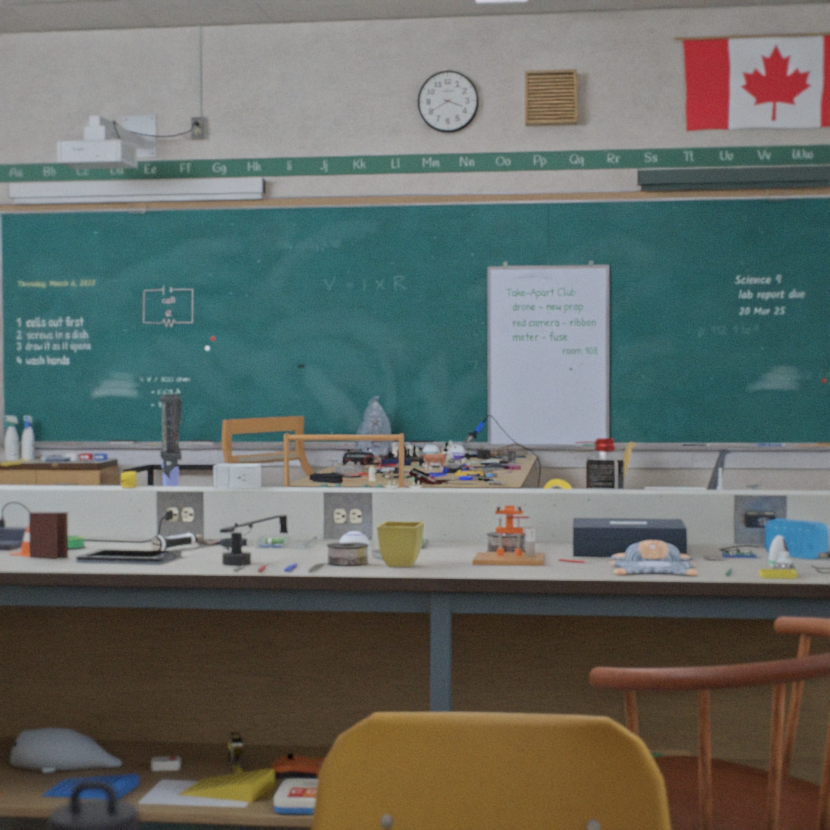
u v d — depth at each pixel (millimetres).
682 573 2734
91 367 7214
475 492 3279
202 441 7096
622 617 3286
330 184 7034
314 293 7052
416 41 6953
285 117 7050
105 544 3272
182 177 7127
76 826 802
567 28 6857
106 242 7180
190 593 2848
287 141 7053
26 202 7166
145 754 3330
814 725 3239
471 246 6943
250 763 3250
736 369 6802
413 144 6973
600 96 6849
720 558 2961
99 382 7212
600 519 3168
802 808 2209
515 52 6893
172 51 7111
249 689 3407
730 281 6790
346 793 1487
